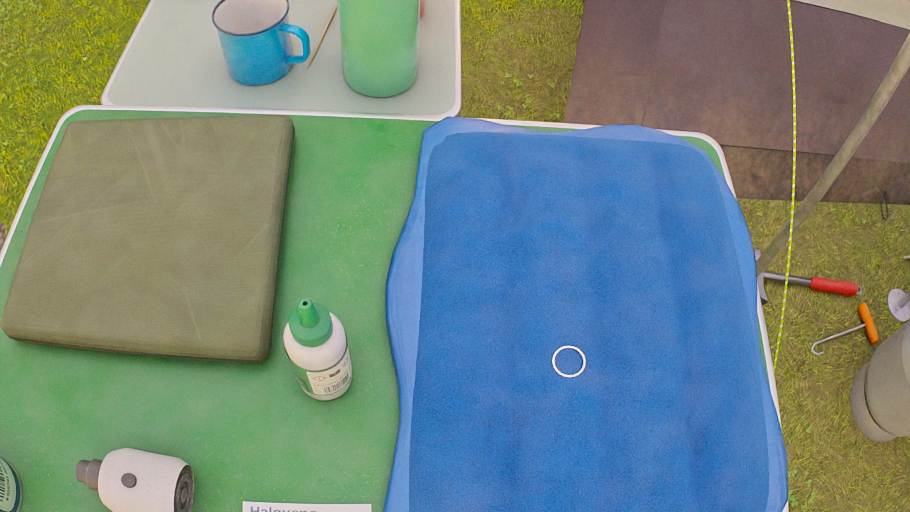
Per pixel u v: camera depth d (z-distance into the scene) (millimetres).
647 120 1259
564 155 552
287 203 560
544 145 560
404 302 484
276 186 538
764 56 1177
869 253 1184
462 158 555
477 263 486
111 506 355
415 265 503
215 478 407
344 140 604
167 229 510
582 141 565
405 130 610
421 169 566
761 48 1173
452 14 784
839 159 721
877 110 634
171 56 747
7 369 452
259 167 549
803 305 1120
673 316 451
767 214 1270
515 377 434
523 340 448
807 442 932
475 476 382
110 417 433
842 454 900
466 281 476
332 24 774
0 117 1502
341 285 509
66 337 449
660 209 520
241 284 478
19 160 1405
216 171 547
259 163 552
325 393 429
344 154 593
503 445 397
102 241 502
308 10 794
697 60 1205
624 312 455
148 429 429
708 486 365
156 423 432
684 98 1236
